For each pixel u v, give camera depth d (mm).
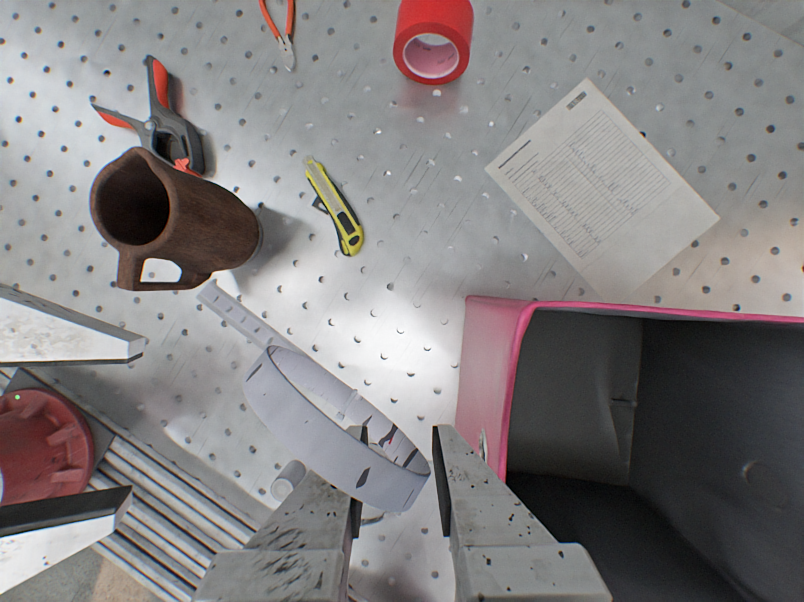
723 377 317
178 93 505
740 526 295
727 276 448
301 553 69
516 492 401
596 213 460
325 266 488
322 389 158
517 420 457
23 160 523
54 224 519
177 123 469
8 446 413
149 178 359
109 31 513
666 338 396
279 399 88
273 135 494
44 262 521
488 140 471
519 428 456
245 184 497
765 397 278
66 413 468
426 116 478
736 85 448
